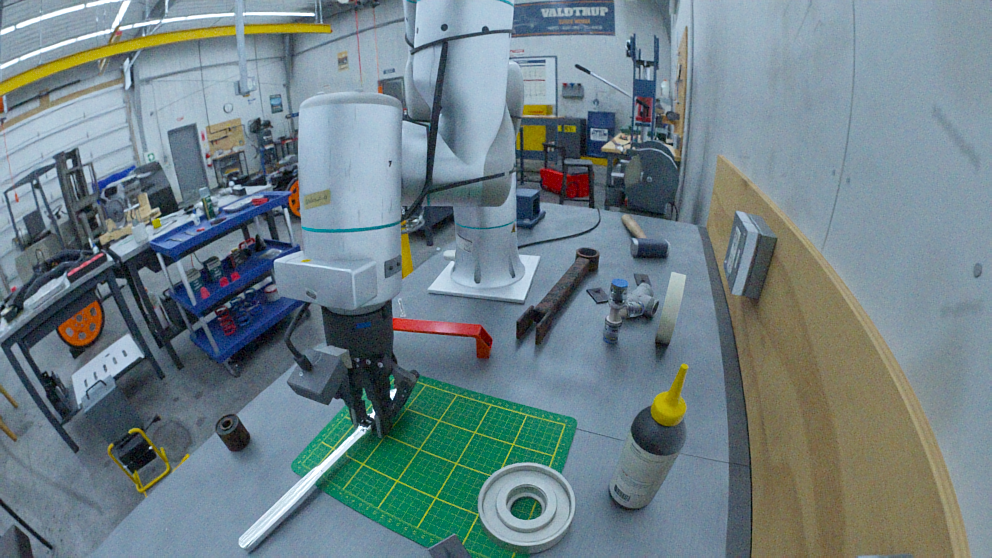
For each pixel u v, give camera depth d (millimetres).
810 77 289
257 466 369
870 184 191
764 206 470
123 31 3514
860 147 201
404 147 356
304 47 8561
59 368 1657
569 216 1107
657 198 1262
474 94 325
